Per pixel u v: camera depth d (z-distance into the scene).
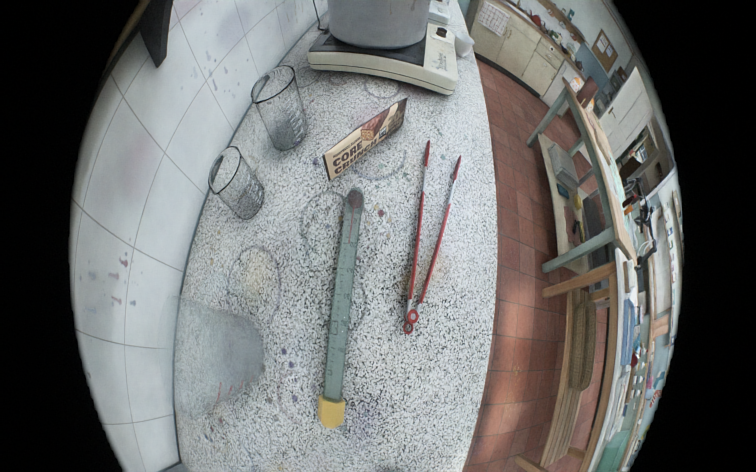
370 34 0.317
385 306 0.290
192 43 0.141
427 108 0.392
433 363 0.272
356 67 0.383
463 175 0.352
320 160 0.346
